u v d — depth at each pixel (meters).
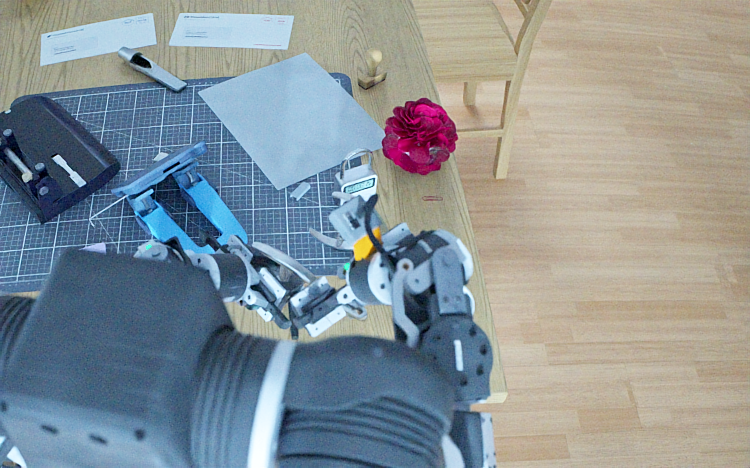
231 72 1.210
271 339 0.446
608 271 1.891
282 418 0.477
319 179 1.095
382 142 1.075
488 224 1.968
